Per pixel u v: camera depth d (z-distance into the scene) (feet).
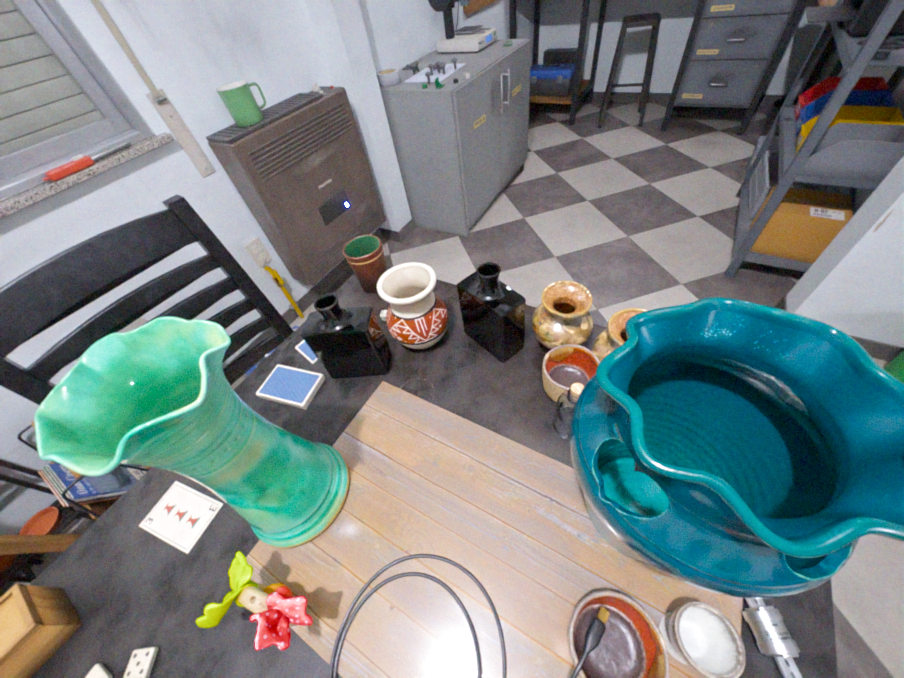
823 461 0.840
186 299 2.567
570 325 1.626
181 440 0.816
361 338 1.613
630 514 0.755
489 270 1.587
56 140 3.171
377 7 5.449
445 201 6.465
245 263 4.893
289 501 1.214
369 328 1.601
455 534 1.316
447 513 1.367
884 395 0.653
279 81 4.535
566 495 1.354
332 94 4.654
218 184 4.292
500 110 6.267
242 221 4.680
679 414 1.170
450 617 1.159
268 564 1.332
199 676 1.152
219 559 1.375
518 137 7.305
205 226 2.491
